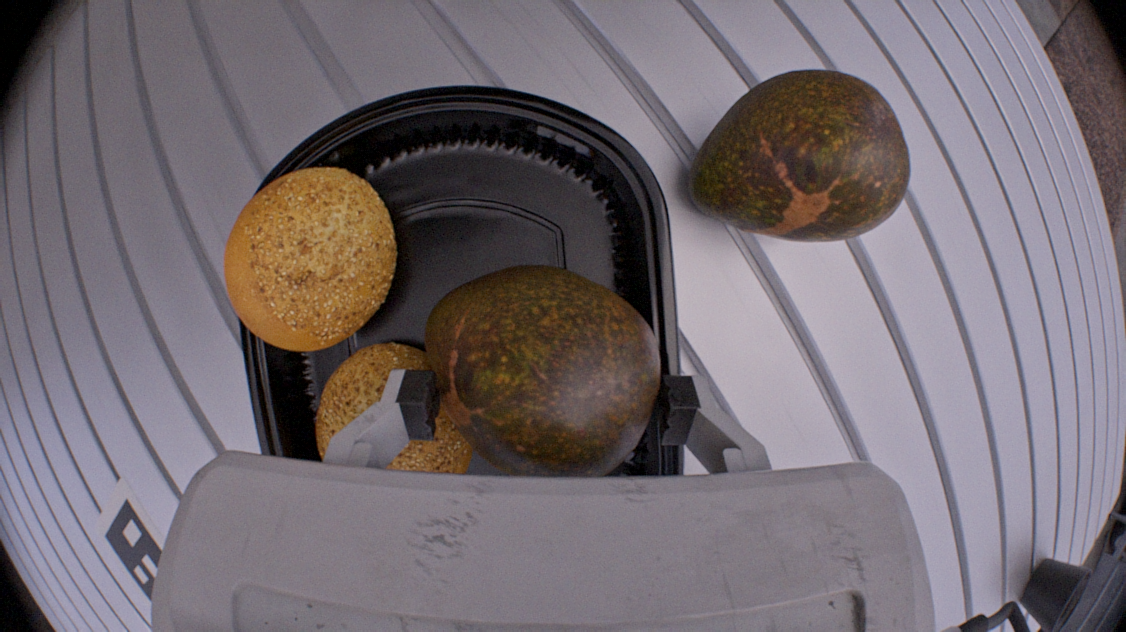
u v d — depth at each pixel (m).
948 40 0.225
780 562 0.096
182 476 0.206
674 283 0.185
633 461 0.223
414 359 0.193
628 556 0.098
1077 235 0.256
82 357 0.191
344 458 0.122
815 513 0.106
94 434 0.198
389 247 0.186
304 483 0.105
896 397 0.240
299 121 0.198
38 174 0.167
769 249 0.225
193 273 0.198
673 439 0.155
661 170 0.217
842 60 0.220
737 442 0.134
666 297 0.184
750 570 0.095
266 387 0.177
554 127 0.180
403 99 0.168
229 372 0.205
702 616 0.087
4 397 0.176
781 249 0.225
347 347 0.209
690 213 0.220
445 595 0.088
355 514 0.101
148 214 0.191
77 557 0.200
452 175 0.206
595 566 0.096
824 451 0.238
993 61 0.231
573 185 0.212
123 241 0.199
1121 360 0.290
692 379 0.156
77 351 0.190
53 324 0.187
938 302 0.238
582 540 0.101
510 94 0.172
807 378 0.233
